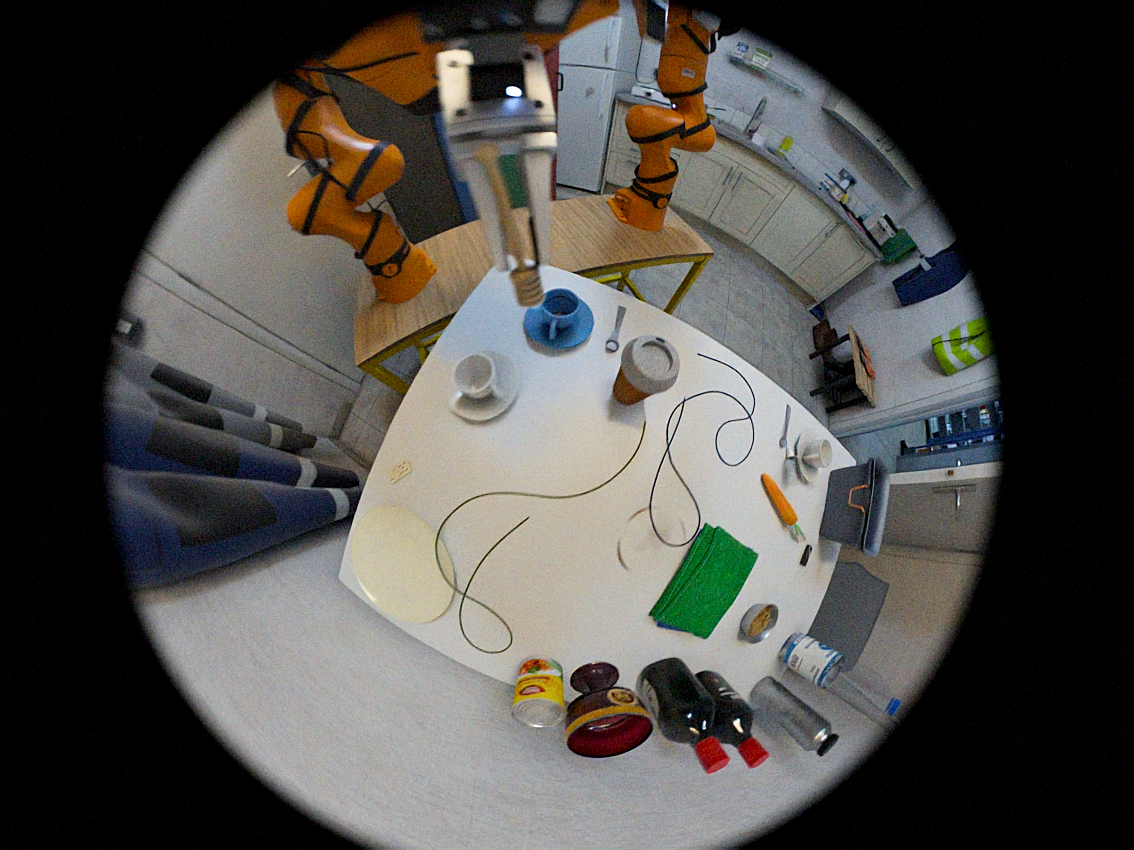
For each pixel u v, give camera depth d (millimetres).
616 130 837
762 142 515
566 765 151
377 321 520
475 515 355
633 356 265
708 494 361
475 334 403
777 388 395
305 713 74
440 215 720
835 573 462
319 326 737
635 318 412
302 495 336
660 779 120
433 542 333
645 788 106
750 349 1214
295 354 666
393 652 256
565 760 161
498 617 324
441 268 546
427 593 325
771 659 291
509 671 308
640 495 361
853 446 1118
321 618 221
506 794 90
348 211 248
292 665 116
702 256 593
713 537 332
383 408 1134
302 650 147
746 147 547
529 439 374
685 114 206
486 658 312
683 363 398
